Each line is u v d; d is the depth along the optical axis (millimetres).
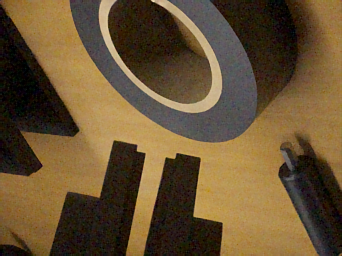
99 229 158
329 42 214
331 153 243
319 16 211
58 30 292
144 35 247
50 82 320
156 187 322
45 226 421
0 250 442
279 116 247
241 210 294
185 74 247
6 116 308
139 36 246
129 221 162
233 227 305
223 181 289
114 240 157
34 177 389
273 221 286
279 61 217
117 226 159
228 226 307
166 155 302
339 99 226
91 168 346
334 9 206
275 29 213
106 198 163
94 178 350
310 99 233
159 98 243
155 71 246
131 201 166
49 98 320
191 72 247
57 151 356
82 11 239
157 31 250
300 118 241
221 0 203
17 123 352
